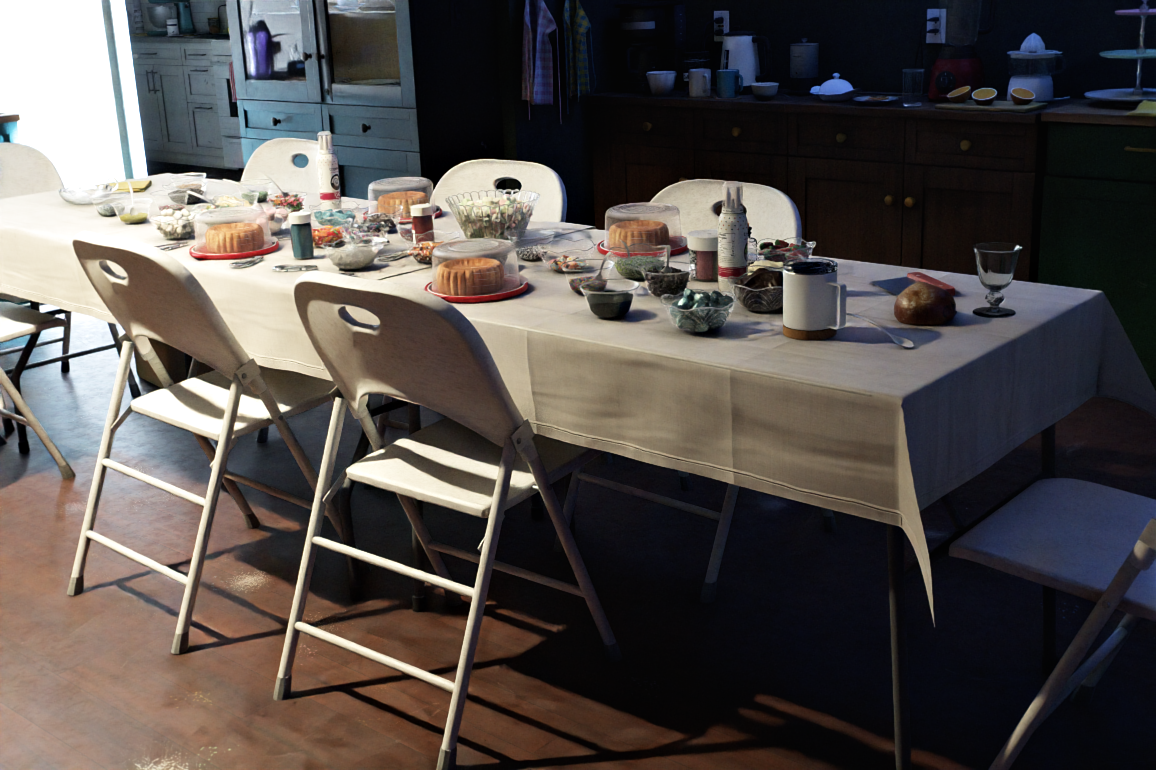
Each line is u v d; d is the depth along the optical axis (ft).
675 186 10.763
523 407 8.117
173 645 9.433
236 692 8.899
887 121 14.754
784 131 15.623
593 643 9.338
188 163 33.562
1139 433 12.831
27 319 12.755
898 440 6.458
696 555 10.633
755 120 15.841
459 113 16.066
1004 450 7.407
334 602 10.102
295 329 9.217
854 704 8.452
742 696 8.596
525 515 11.536
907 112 14.487
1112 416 13.314
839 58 16.491
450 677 8.973
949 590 9.885
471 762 8.010
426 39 15.493
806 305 7.346
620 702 8.586
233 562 10.859
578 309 8.262
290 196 11.710
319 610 9.986
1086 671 7.596
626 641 9.347
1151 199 13.074
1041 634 9.206
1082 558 7.018
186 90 32.470
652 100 16.632
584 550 10.807
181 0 33.755
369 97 16.028
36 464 13.242
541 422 8.062
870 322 7.238
